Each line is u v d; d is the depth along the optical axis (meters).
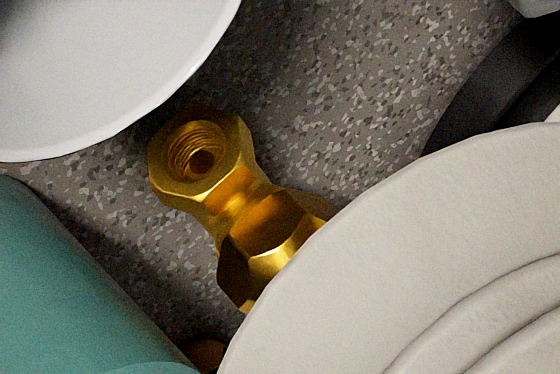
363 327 0.077
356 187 0.505
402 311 0.077
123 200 0.427
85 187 0.412
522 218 0.078
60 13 0.304
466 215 0.077
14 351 0.322
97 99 0.292
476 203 0.078
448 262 0.077
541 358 0.068
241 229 0.392
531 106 0.496
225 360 0.078
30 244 0.353
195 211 0.396
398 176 0.077
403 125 0.498
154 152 0.399
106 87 0.293
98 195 0.418
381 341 0.077
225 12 0.289
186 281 0.477
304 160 0.473
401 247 0.077
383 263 0.077
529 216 0.078
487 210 0.078
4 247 0.349
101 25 0.301
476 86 0.498
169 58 0.293
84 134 0.287
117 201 0.425
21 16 0.304
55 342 0.323
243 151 0.390
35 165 0.392
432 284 0.077
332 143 0.477
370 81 0.467
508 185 0.078
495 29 0.495
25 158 0.277
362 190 0.509
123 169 0.417
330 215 0.400
